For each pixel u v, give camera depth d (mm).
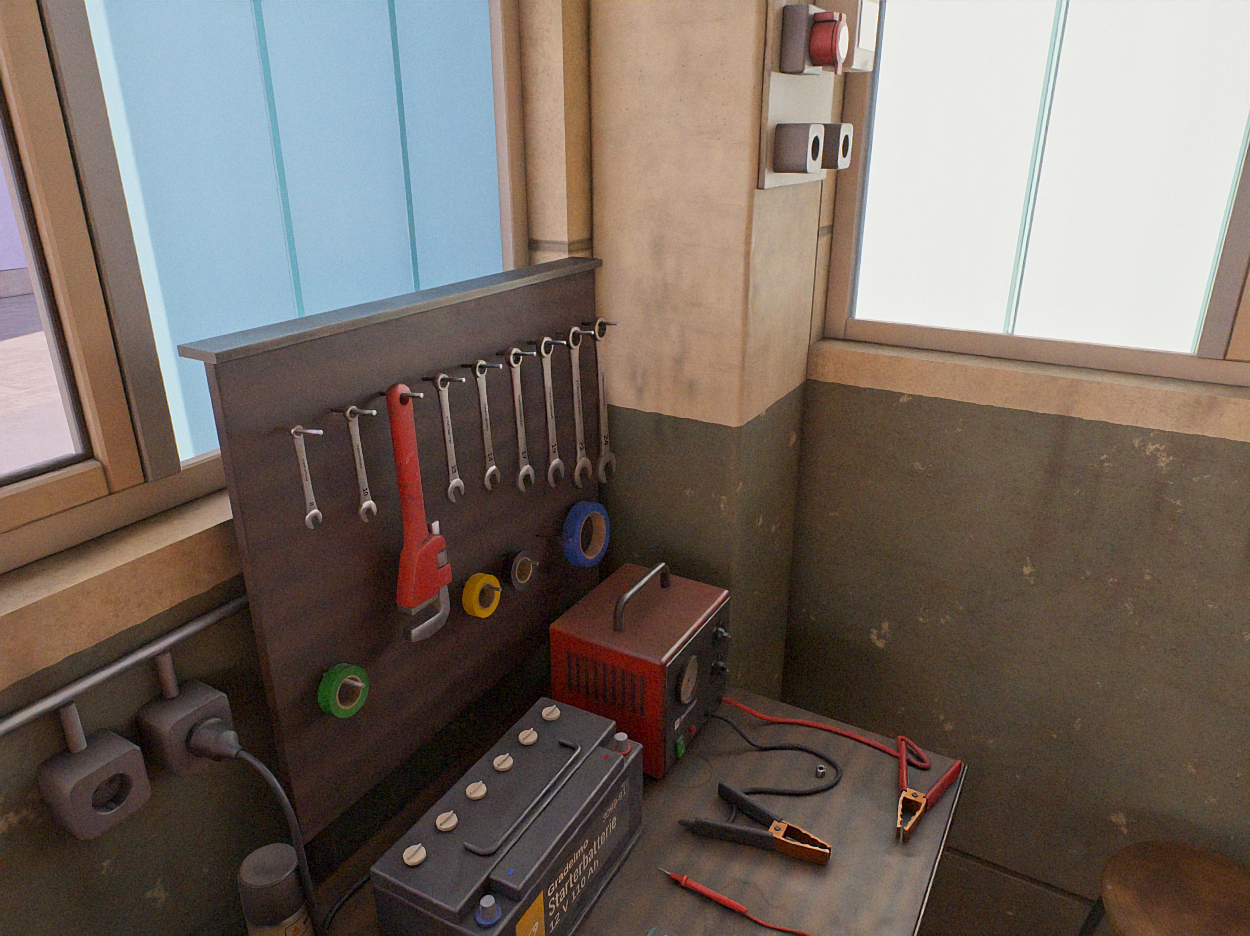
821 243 1672
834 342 1752
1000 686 1758
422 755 1360
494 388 1229
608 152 1432
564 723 1173
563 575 1495
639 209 1437
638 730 1282
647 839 1204
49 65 793
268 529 930
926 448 1677
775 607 1858
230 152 996
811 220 1596
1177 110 1393
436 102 1263
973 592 1723
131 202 909
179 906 1009
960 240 1618
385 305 1035
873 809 1257
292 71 1047
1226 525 1459
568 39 1346
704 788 1297
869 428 1722
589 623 1311
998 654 1738
